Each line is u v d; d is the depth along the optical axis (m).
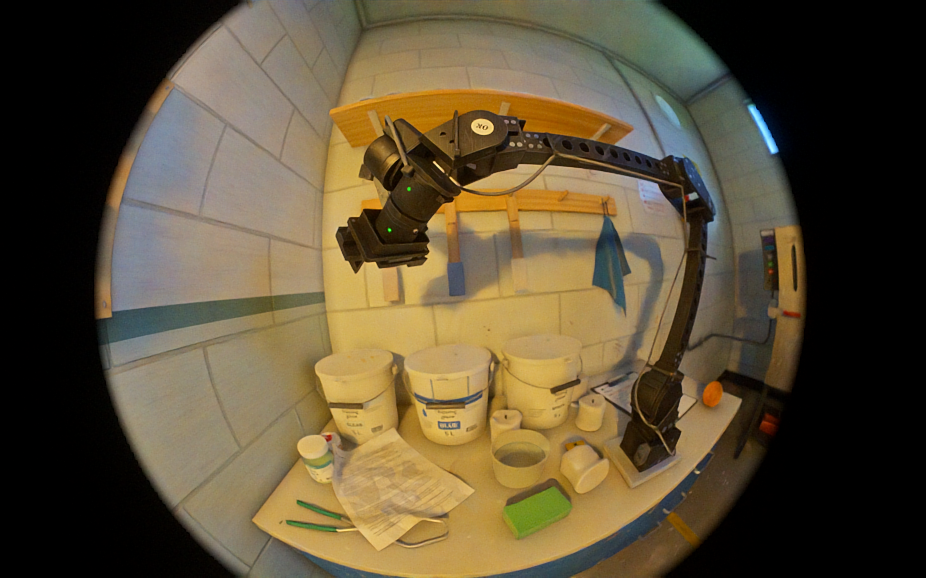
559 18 0.443
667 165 0.198
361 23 0.500
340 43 0.431
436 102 0.452
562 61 0.608
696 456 0.131
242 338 0.275
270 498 0.178
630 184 0.639
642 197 0.640
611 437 0.332
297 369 0.436
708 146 0.612
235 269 0.270
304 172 0.484
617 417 0.391
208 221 0.192
